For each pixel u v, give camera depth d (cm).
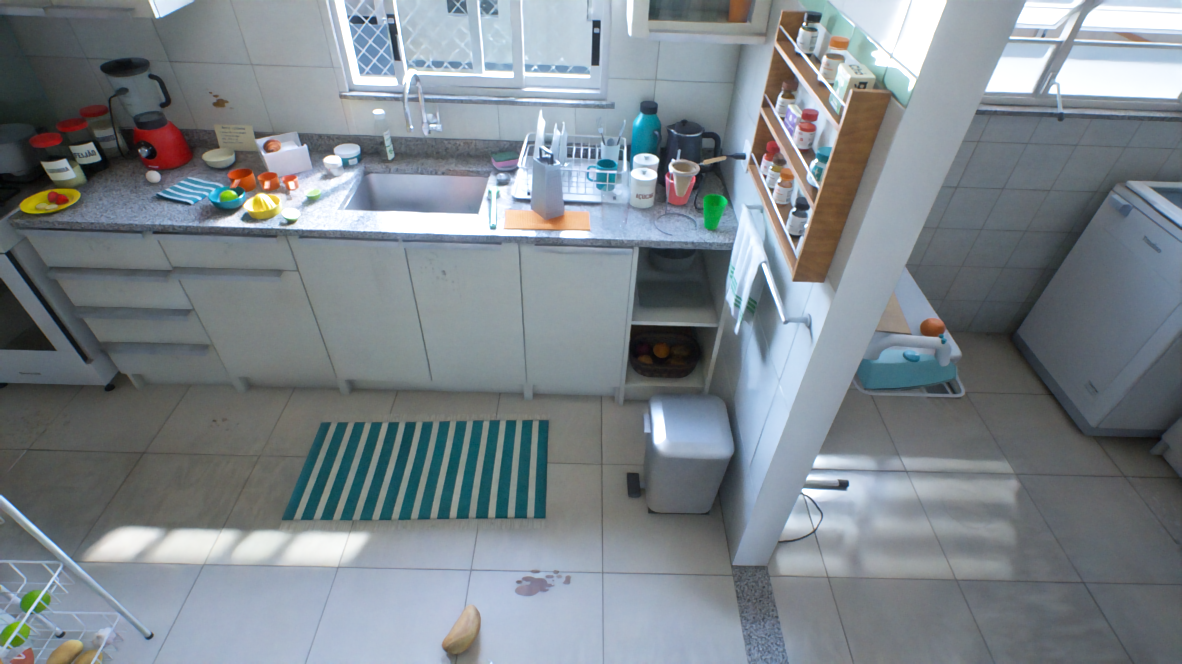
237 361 246.9
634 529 219.8
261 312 229.4
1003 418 267.3
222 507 220.6
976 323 307.3
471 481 232.1
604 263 213.9
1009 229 270.3
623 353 244.5
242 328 234.9
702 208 220.3
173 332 236.4
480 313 229.4
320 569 204.4
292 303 226.5
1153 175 252.7
